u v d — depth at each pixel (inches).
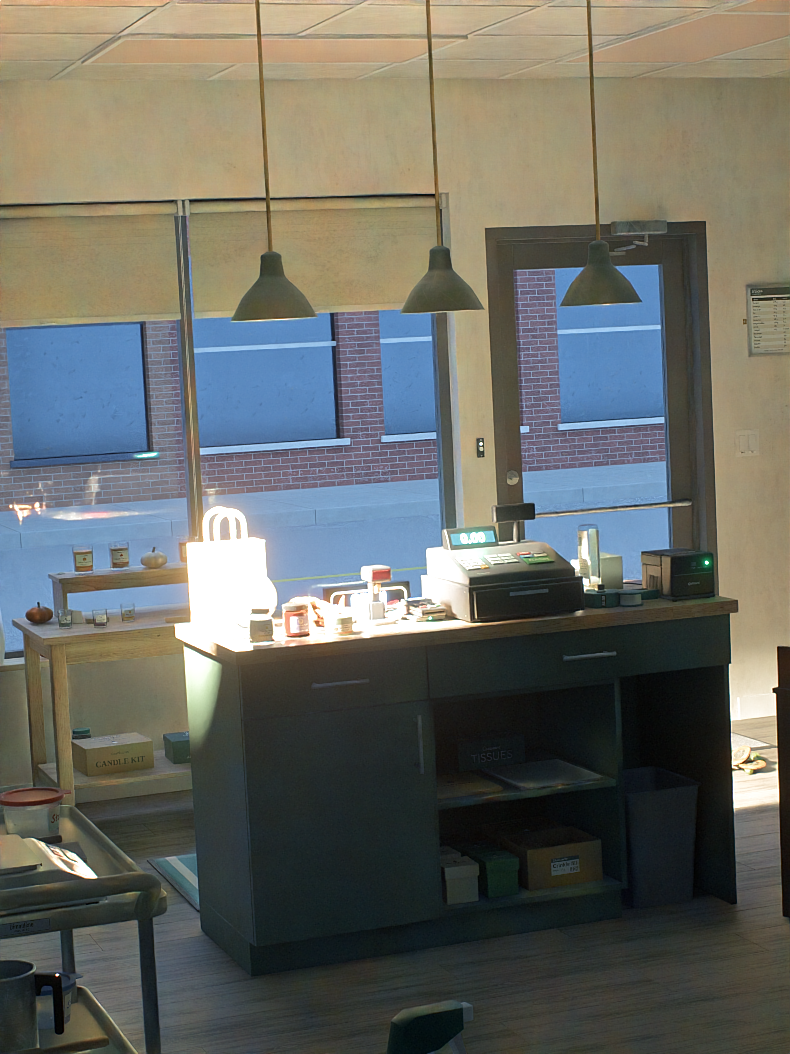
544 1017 208.72
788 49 315.20
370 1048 202.16
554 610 235.01
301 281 326.95
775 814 288.58
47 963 235.32
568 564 237.86
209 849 239.30
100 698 317.94
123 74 306.55
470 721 255.30
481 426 336.94
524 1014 209.93
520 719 257.65
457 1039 75.46
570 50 304.37
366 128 326.53
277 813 223.86
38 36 265.02
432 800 230.12
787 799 236.90
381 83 326.87
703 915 241.58
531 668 233.24
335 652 224.02
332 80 324.02
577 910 240.24
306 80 322.55
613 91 341.01
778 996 211.52
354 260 329.78
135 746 297.06
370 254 330.65
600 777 240.88
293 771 224.16
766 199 352.40
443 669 229.49
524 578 235.15
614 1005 211.32
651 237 348.18
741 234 351.19
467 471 336.63
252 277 324.10
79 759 297.58
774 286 353.26
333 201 326.31
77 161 310.95
